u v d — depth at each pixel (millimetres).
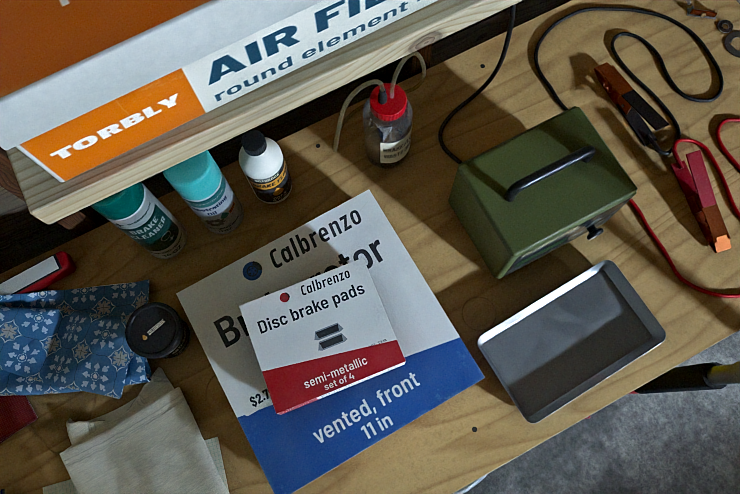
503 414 896
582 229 899
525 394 893
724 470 1670
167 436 883
